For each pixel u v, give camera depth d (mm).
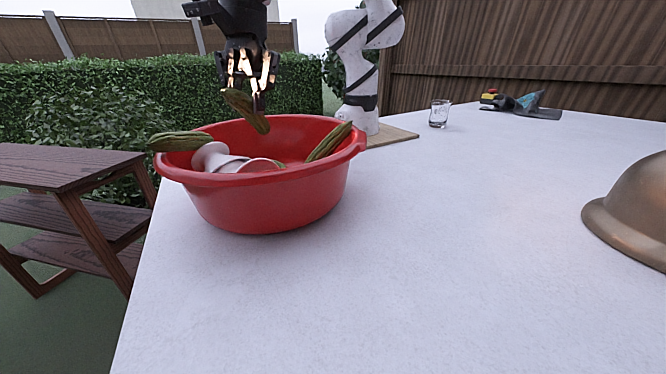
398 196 508
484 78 1690
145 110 1868
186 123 3632
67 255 1152
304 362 237
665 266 308
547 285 304
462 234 395
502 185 533
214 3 323
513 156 677
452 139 829
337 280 322
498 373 223
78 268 1075
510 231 397
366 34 717
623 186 362
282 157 665
